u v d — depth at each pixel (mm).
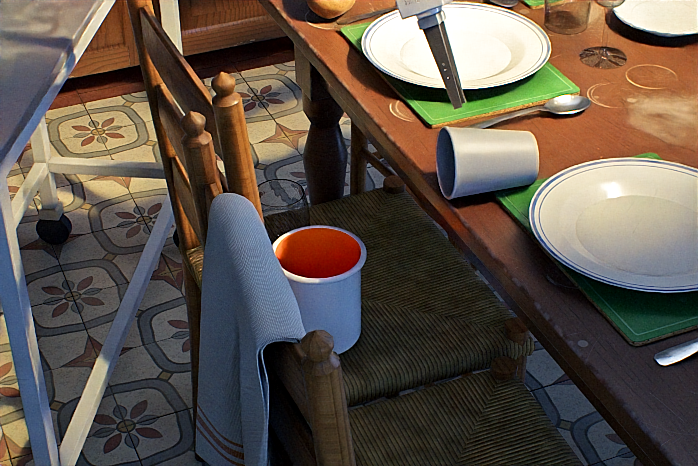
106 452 2226
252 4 3208
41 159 2599
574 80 1706
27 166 2974
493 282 1542
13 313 1688
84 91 3258
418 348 1763
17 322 1696
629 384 1223
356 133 2547
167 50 1564
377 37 1757
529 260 1384
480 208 1465
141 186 2902
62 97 3235
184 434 2260
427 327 1800
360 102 1665
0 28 1845
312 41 1803
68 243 2727
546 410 2302
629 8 1839
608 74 1718
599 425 2270
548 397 2330
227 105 1404
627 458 2204
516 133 1466
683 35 1767
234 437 1387
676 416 1188
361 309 1840
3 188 1591
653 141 1580
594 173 1477
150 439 2251
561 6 1887
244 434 1256
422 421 1648
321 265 1788
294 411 1227
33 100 1677
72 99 3225
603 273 1324
